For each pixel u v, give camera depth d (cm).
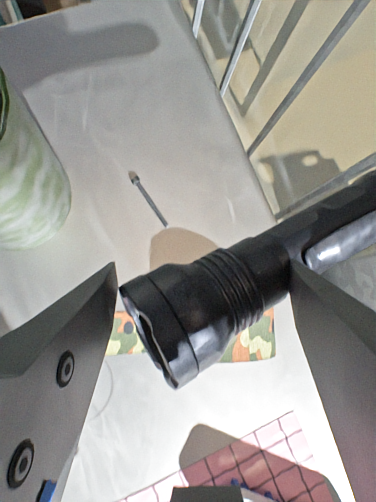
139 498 33.1
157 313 10.5
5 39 36.4
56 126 36.1
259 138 45.2
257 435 35.1
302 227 13.2
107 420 33.6
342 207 13.7
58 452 8.9
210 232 36.8
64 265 34.7
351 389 8.7
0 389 6.7
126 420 33.8
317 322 10.2
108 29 37.9
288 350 36.5
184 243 36.4
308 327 10.8
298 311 11.5
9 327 33.4
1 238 28.2
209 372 35.2
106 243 35.4
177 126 37.7
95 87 37.1
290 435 35.5
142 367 34.5
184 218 36.7
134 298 10.8
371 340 8.0
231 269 11.9
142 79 37.8
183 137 37.6
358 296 34.1
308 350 11.0
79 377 9.8
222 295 11.5
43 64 36.6
